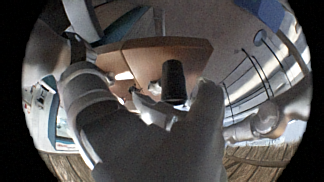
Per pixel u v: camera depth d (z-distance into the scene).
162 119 0.085
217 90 0.088
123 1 0.246
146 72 0.217
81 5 0.065
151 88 0.239
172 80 0.151
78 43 0.053
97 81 0.058
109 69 0.197
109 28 0.318
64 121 0.673
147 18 0.495
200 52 0.159
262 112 0.073
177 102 0.177
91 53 0.078
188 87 0.297
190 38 0.166
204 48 0.151
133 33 0.295
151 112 0.090
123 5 0.261
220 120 0.058
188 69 0.209
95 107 0.051
